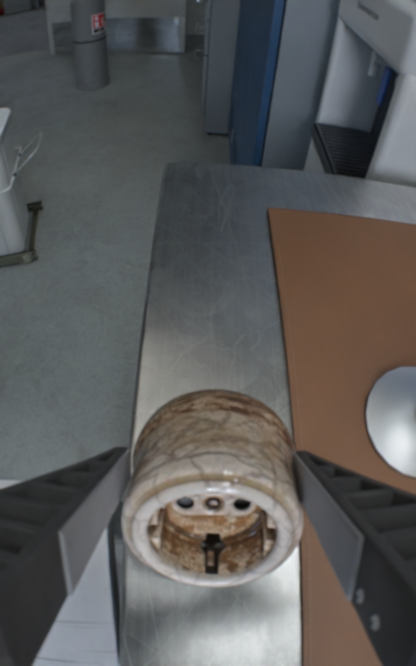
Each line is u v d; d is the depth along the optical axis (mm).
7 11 3864
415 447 211
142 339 258
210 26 1391
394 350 258
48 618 56
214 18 1342
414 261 307
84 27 1786
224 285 285
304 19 599
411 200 363
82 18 1737
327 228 319
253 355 256
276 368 252
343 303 277
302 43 643
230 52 1477
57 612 60
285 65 687
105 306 1255
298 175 366
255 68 842
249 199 340
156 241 306
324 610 168
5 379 1094
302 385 241
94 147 1757
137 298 1279
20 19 3626
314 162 712
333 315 271
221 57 1498
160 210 326
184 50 2528
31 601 51
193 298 278
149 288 281
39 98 2100
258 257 302
